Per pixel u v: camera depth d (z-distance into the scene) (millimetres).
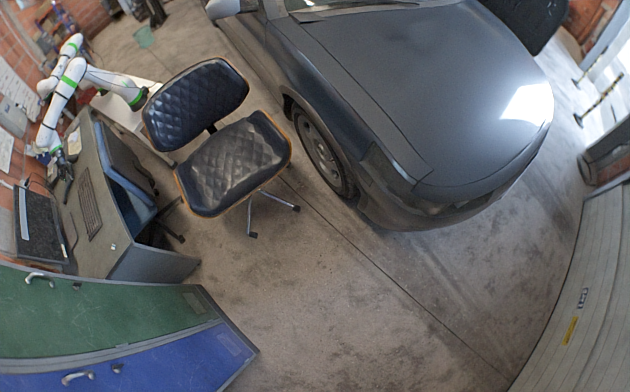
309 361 1255
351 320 1341
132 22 2918
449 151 764
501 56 875
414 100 784
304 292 1404
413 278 1415
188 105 923
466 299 1347
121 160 872
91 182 858
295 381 1207
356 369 1231
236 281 1426
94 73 854
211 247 1498
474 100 794
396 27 837
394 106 784
